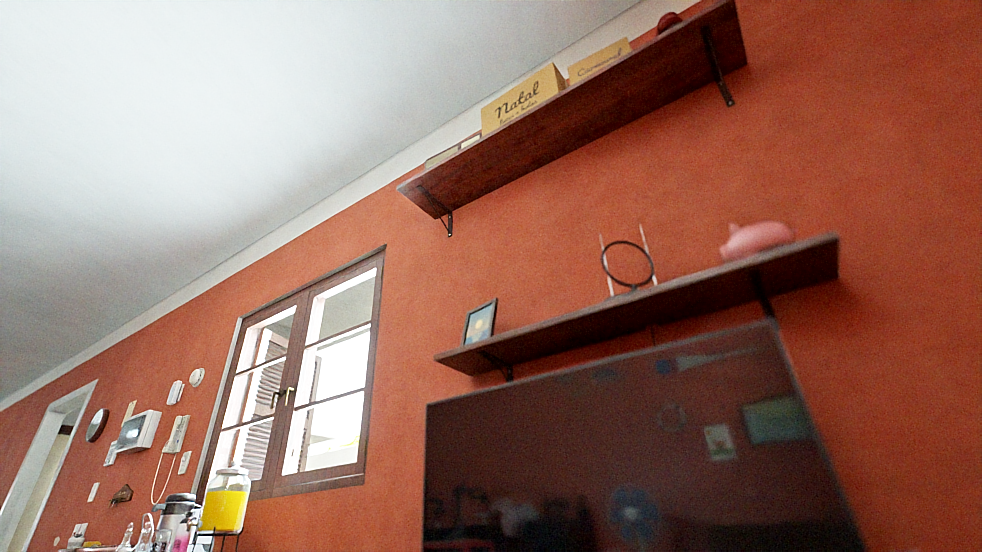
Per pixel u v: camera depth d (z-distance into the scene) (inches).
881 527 34.12
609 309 46.06
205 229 121.99
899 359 37.43
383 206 94.90
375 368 75.31
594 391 43.26
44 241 124.01
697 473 35.61
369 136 96.59
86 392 161.15
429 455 51.56
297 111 90.47
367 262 91.93
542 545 40.25
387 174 99.28
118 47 77.89
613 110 62.76
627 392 41.39
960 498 32.43
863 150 45.49
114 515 108.99
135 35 76.21
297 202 113.93
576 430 42.73
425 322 72.79
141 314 160.58
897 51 47.48
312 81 84.83
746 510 32.89
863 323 39.79
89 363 173.59
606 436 40.88
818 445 32.03
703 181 54.37
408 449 64.07
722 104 57.19
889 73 47.05
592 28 77.98
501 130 65.08
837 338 40.44
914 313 38.06
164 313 146.91
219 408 102.85
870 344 38.92
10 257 129.89
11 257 129.91
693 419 37.33
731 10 51.39
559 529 39.96
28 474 168.46
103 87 84.36
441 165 70.62
